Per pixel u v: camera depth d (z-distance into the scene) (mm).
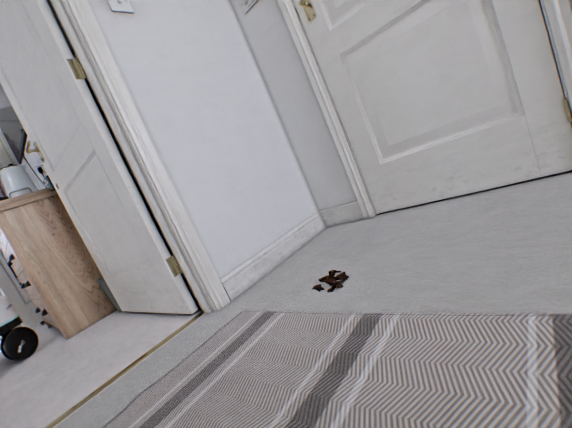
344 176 1488
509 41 920
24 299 2545
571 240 619
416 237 1003
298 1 1276
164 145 1097
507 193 1023
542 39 872
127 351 1099
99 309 1798
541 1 839
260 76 1539
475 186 1150
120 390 827
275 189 1468
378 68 1196
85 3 957
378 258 973
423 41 1064
